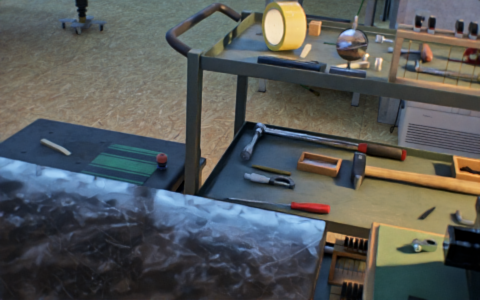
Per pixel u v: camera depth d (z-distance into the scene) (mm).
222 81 3614
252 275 627
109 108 3100
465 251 634
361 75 1047
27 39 4236
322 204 1211
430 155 1484
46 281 594
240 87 1519
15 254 632
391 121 3138
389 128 3085
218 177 1335
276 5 1172
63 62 3780
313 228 722
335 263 1520
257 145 1506
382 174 1357
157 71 3718
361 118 3191
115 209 733
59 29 4543
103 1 5597
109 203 745
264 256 661
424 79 1107
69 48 4079
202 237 688
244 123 1571
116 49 4119
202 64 1075
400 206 1263
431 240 725
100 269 619
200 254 656
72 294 578
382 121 3152
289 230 714
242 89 1520
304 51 1212
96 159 1502
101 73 3619
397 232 753
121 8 5352
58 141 1592
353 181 1332
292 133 1527
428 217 1227
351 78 1009
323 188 1317
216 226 712
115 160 1503
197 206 753
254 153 1462
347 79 1012
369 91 1010
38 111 3006
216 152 2689
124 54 4018
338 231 1152
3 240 654
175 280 611
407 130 2784
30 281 592
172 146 1607
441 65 1205
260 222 727
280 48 1186
